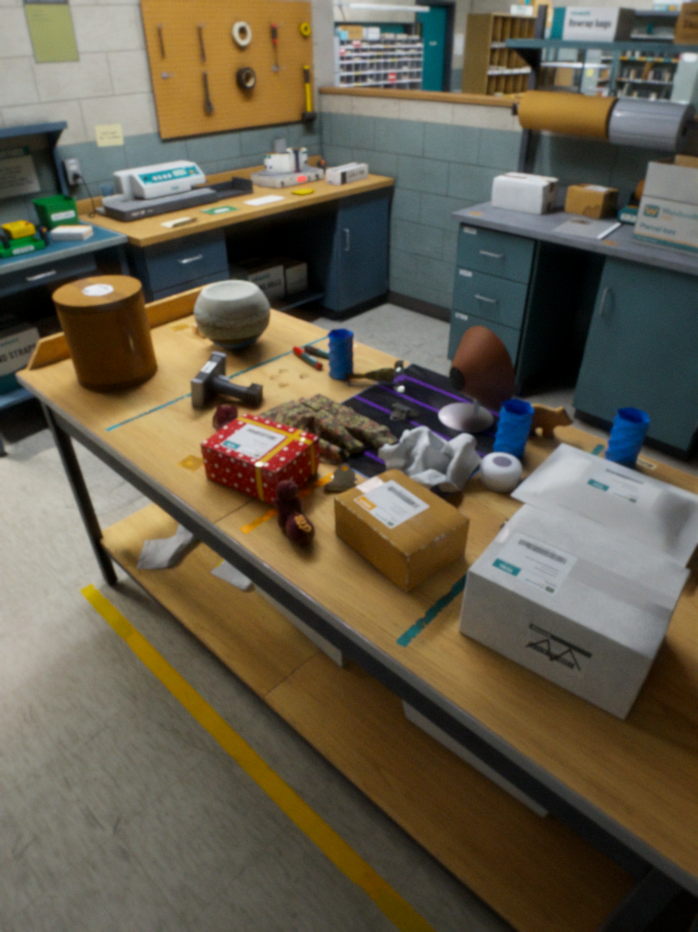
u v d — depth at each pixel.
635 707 0.845
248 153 3.794
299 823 1.530
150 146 3.321
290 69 3.729
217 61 3.367
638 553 0.899
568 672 0.847
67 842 1.486
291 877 1.427
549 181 2.917
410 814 1.336
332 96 3.929
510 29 5.185
